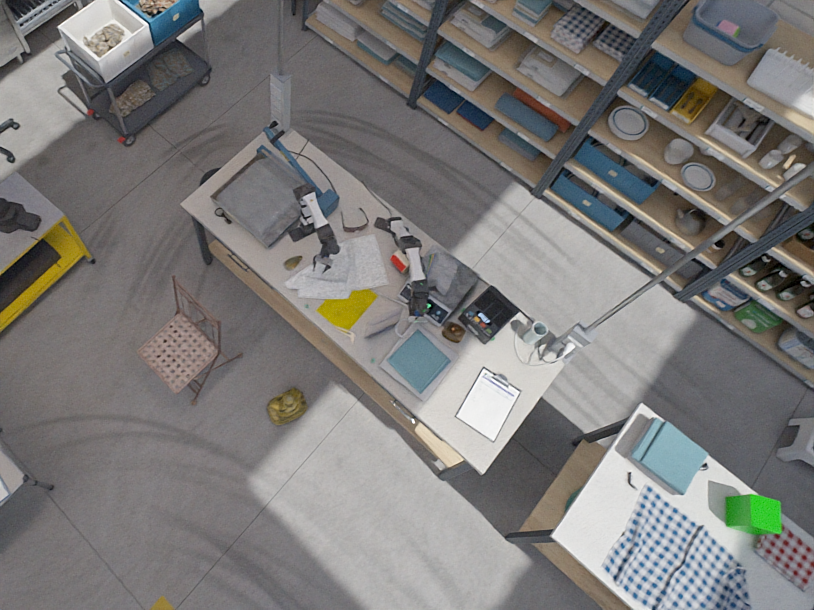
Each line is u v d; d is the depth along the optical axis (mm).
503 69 4324
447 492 4026
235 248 3756
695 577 3036
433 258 3603
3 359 4362
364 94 5374
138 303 4547
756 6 3295
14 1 5504
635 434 3321
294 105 5316
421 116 5282
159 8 4605
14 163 5041
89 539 3887
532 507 3993
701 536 3108
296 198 3514
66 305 4535
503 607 3755
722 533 3121
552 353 3503
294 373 4342
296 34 5653
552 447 4151
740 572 3024
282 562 3845
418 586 3797
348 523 3942
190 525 3927
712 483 3221
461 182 5011
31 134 5162
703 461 3167
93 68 4456
